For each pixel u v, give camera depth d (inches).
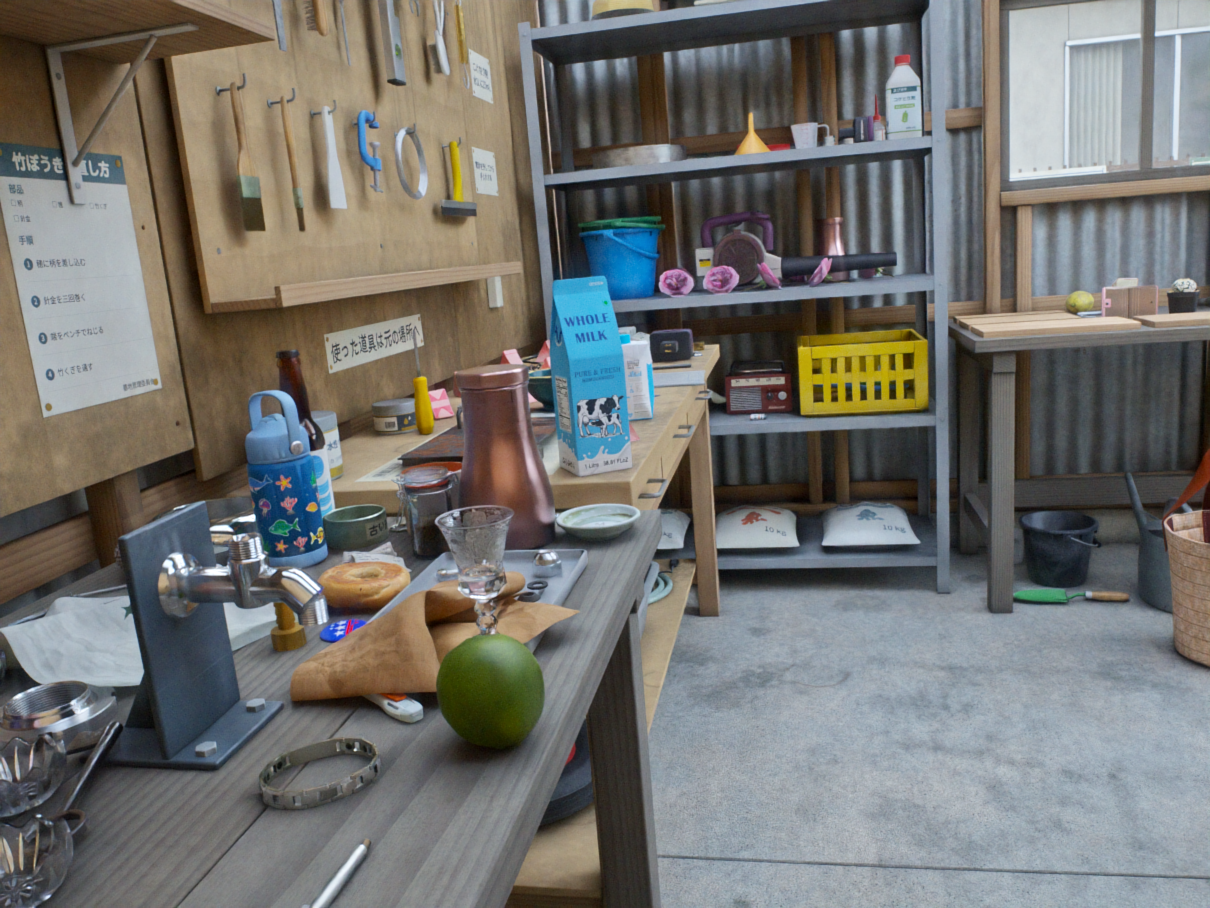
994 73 117.56
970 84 121.25
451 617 32.28
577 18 128.85
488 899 19.63
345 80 68.46
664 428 62.47
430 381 85.49
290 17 61.02
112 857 21.37
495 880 20.11
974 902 62.04
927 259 127.03
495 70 108.47
